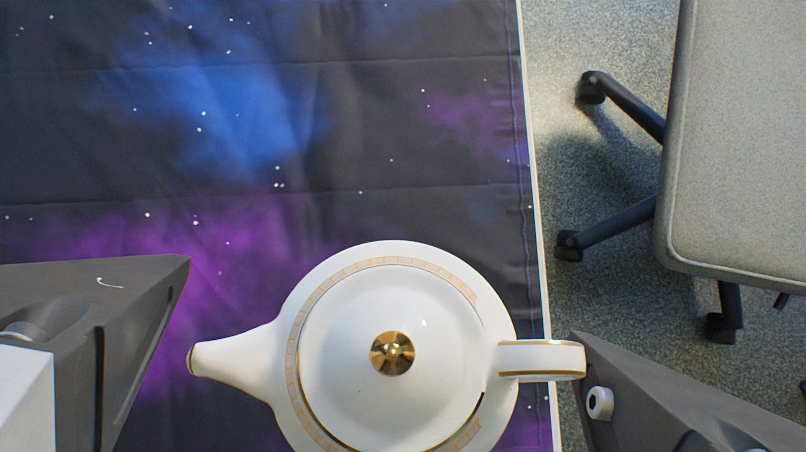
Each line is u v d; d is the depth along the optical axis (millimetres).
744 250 719
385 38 441
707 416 104
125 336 96
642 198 1203
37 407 67
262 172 422
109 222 411
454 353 118
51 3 433
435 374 115
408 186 425
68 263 109
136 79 427
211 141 423
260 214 417
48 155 416
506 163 431
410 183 425
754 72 751
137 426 392
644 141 1222
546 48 1243
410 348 109
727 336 1118
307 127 428
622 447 112
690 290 1179
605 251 1183
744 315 1177
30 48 427
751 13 767
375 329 116
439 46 442
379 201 422
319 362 119
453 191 426
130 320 97
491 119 436
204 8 438
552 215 1189
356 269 128
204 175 419
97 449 95
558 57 1241
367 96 434
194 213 415
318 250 415
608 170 1209
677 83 765
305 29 439
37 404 67
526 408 405
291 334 126
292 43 437
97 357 87
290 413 123
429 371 114
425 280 125
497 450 400
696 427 95
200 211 415
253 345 126
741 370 1160
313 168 424
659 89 1241
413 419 115
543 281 420
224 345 123
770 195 723
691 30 771
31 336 76
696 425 96
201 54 432
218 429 394
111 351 90
